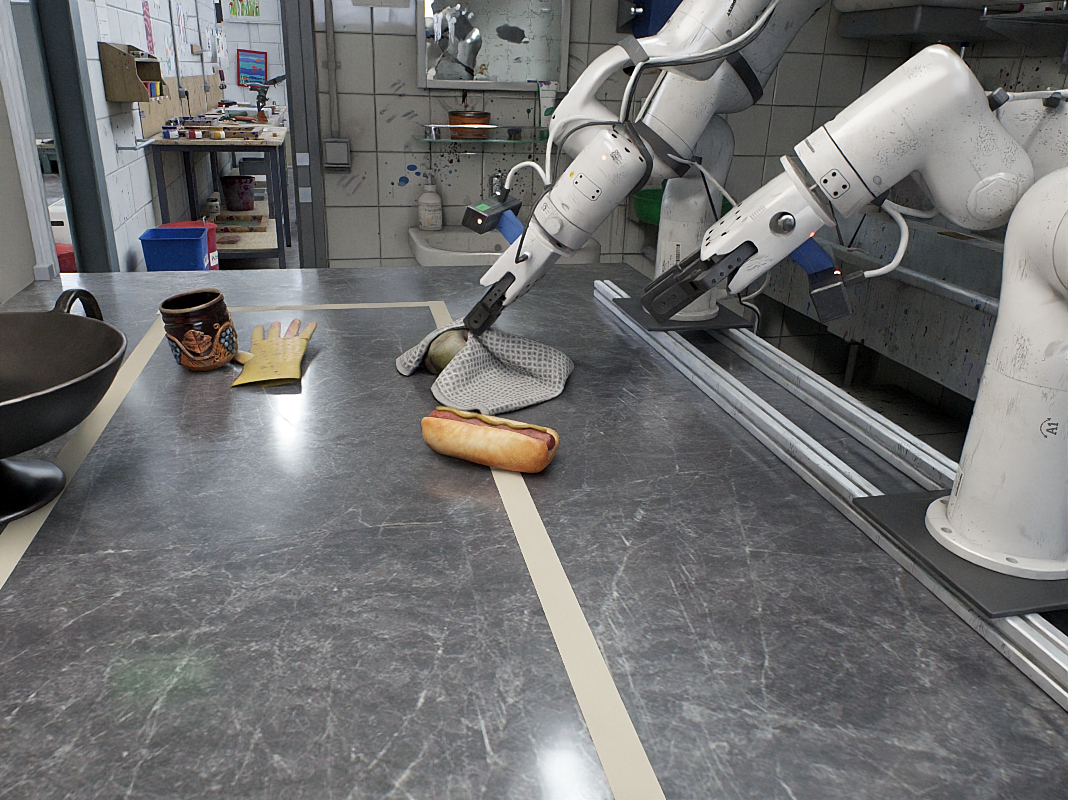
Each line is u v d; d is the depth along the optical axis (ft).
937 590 2.215
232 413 3.236
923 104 2.010
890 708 1.822
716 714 1.788
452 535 2.442
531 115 7.563
